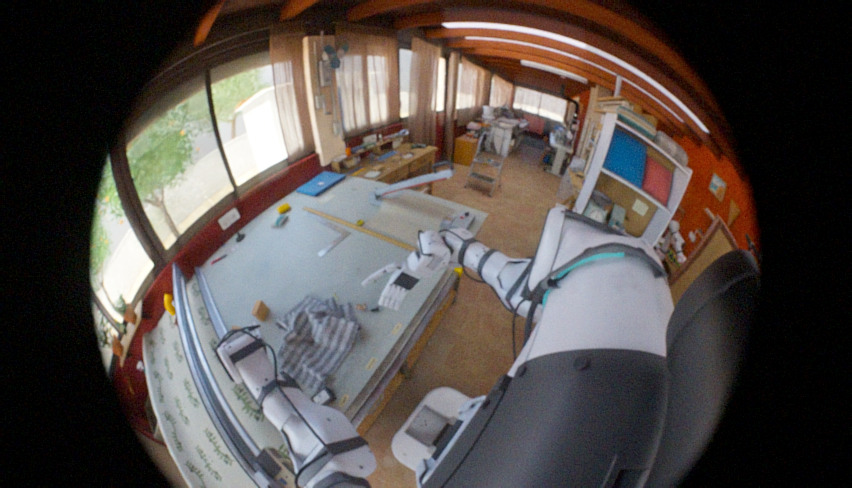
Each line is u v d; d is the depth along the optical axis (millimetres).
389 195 1369
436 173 946
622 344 51
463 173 3725
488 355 1506
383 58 1488
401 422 1164
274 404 235
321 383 576
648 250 78
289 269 914
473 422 91
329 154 1679
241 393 484
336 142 1677
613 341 55
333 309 762
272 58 651
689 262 370
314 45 839
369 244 1035
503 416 67
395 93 1940
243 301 767
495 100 5168
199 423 305
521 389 72
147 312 454
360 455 210
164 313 599
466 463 59
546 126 6800
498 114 5385
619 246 77
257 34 395
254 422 424
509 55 2214
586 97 2871
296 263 942
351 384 589
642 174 836
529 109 6811
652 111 1267
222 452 272
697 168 834
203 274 843
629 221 1229
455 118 3528
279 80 843
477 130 3904
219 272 882
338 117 1535
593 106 2351
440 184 3360
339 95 1396
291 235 1093
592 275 88
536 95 6155
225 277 859
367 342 696
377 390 588
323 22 718
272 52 610
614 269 79
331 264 941
